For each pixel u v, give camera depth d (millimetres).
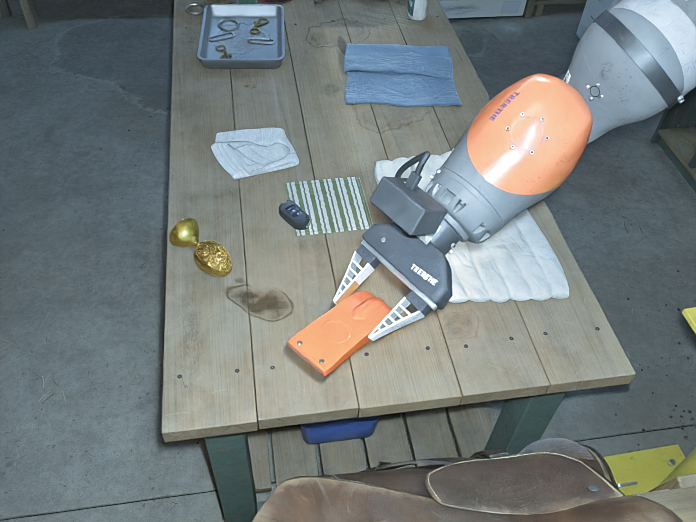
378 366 1039
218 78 1566
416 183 687
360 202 1292
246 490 1294
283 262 1179
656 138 2774
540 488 751
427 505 728
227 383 1007
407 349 1064
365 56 1644
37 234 2284
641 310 2173
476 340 1082
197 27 1722
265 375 1019
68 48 3099
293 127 1449
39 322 2035
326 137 1430
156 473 1726
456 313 1118
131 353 1973
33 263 2195
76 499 1671
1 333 2001
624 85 747
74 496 1676
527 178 728
